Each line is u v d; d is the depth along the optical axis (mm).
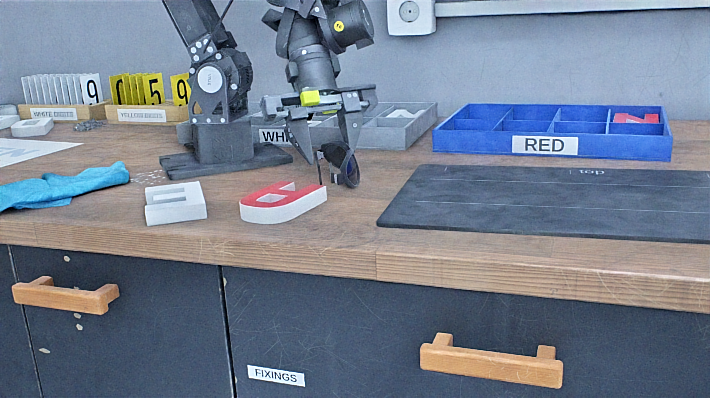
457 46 1253
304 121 888
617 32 1155
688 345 584
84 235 755
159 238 720
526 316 627
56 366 867
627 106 1114
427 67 1284
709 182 779
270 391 759
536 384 597
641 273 561
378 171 919
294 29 903
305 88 878
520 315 629
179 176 924
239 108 1013
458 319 652
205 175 938
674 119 1166
